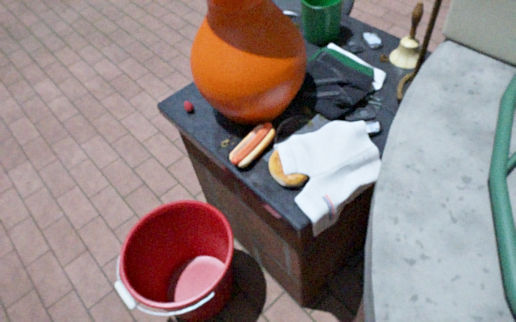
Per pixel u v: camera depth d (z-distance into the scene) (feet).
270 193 2.571
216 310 3.764
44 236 4.710
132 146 5.510
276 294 3.976
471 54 1.702
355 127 2.597
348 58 3.254
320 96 2.987
